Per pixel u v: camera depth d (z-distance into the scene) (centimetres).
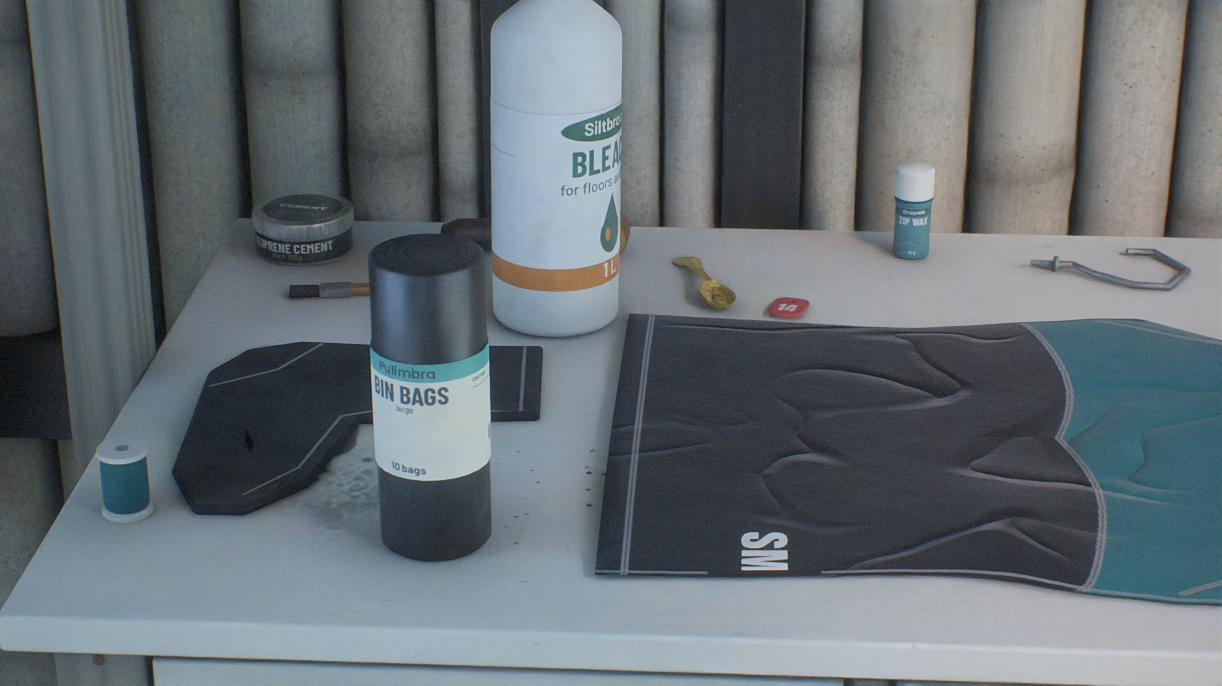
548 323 152.2
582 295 151.8
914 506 129.6
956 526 127.0
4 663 198.6
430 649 118.8
